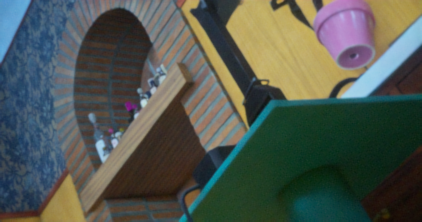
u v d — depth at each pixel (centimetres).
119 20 291.3
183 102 231.9
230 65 115.8
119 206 274.5
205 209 93.0
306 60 188.5
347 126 89.0
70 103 301.8
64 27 317.8
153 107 239.3
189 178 290.0
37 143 337.2
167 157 264.7
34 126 341.0
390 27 166.1
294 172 95.1
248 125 112.9
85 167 287.6
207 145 220.3
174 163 271.6
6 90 373.7
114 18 288.3
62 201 308.1
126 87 319.3
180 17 235.6
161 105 235.3
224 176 86.2
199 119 224.4
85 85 304.4
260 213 103.7
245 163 85.5
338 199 94.0
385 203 119.2
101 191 267.0
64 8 318.7
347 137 92.2
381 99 87.2
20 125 355.6
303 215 95.0
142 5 256.1
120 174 260.5
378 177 112.8
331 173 97.0
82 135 291.9
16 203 327.4
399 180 117.1
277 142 84.1
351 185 110.5
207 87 221.1
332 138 90.3
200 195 90.2
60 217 309.0
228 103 212.7
